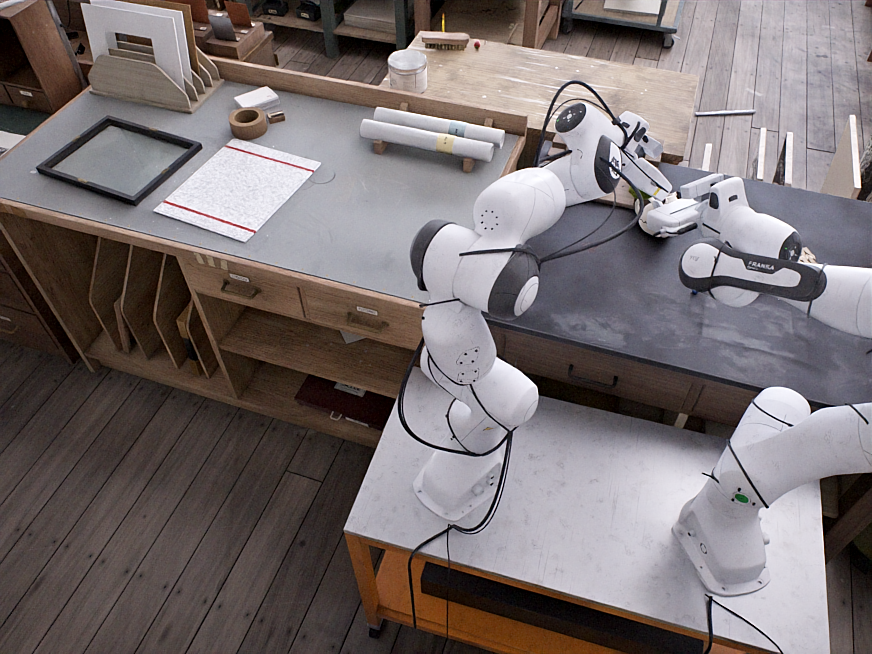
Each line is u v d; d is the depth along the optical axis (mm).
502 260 1052
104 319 2494
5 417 2572
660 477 1603
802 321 1657
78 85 2590
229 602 2128
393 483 1599
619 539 1507
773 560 1474
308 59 4255
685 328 1646
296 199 1967
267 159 2083
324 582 2166
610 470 1616
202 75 2311
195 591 2150
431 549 1496
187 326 2320
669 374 1619
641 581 1447
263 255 1819
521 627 1862
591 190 1321
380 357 2210
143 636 2064
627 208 1931
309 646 2043
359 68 4181
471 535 1516
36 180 2034
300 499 2350
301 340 2258
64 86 2530
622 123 1413
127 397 2630
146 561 2213
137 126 2172
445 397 1753
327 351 2228
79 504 2343
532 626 1864
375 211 1931
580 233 1866
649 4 4361
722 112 3814
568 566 1469
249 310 2345
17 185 2020
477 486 1528
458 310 1105
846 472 1134
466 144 2011
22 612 2111
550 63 2445
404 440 1673
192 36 2213
